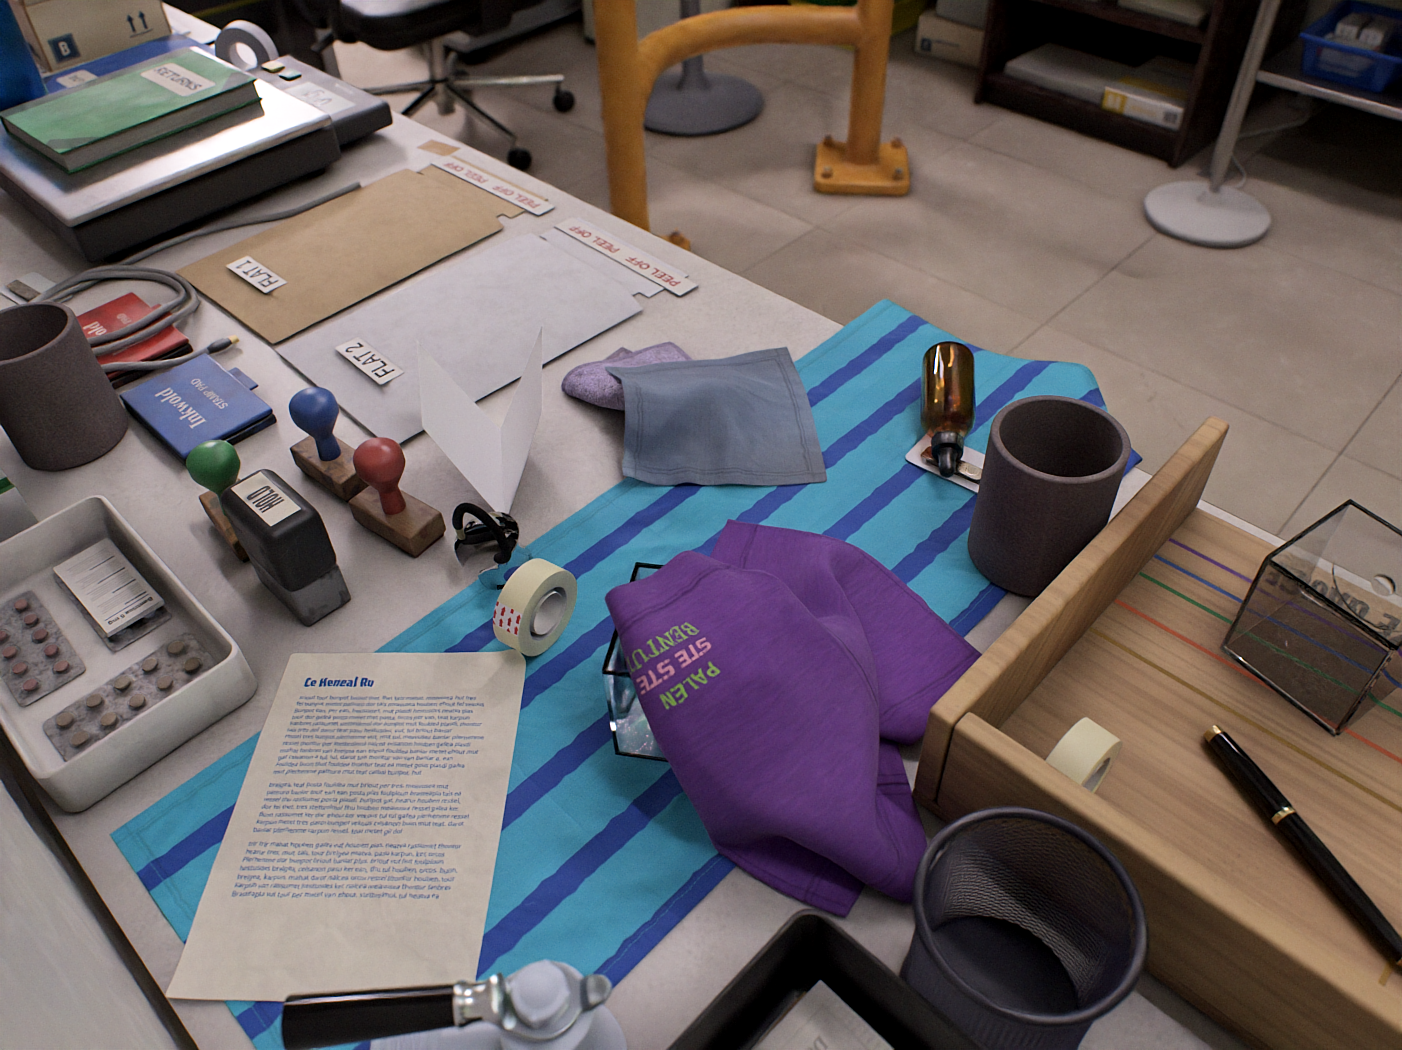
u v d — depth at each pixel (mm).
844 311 2213
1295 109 2848
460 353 836
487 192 1058
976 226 2445
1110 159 2665
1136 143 2682
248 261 950
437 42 2704
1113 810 459
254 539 616
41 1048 272
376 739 597
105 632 648
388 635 653
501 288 902
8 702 621
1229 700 581
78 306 938
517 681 623
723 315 891
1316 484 1798
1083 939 504
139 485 762
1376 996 398
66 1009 330
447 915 522
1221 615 624
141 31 1393
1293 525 1729
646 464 742
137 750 575
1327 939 484
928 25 3121
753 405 785
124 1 1361
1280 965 417
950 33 3088
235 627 662
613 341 869
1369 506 1754
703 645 519
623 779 574
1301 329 2119
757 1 3362
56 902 456
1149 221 2438
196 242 1012
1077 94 2748
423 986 394
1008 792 489
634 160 2121
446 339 851
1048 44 2939
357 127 1123
